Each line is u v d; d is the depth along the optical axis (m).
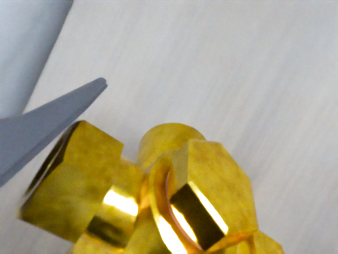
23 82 0.173
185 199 0.061
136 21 0.147
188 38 0.141
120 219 0.064
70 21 0.157
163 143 0.084
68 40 0.158
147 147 0.086
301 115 0.129
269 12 0.131
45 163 0.073
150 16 0.145
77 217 0.061
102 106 0.154
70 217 0.060
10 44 0.150
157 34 0.145
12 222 0.170
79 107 0.070
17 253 0.169
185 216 0.062
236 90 0.136
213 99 0.139
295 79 0.129
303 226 0.130
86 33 0.155
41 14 0.158
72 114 0.067
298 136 0.129
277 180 0.132
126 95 0.150
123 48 0.150
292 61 0.129
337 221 0.127
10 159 0.051
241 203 0.066
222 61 0.137
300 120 0.129
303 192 0.130
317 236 0.129
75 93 0.071
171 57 0.143
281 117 0.131
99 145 0.067
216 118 0.139
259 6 0.132
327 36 0.125
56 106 0.064
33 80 0.180
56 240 0.163
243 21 0.134
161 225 0.061
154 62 0.146
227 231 0.059
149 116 0.147
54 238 0.163
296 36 0.128
